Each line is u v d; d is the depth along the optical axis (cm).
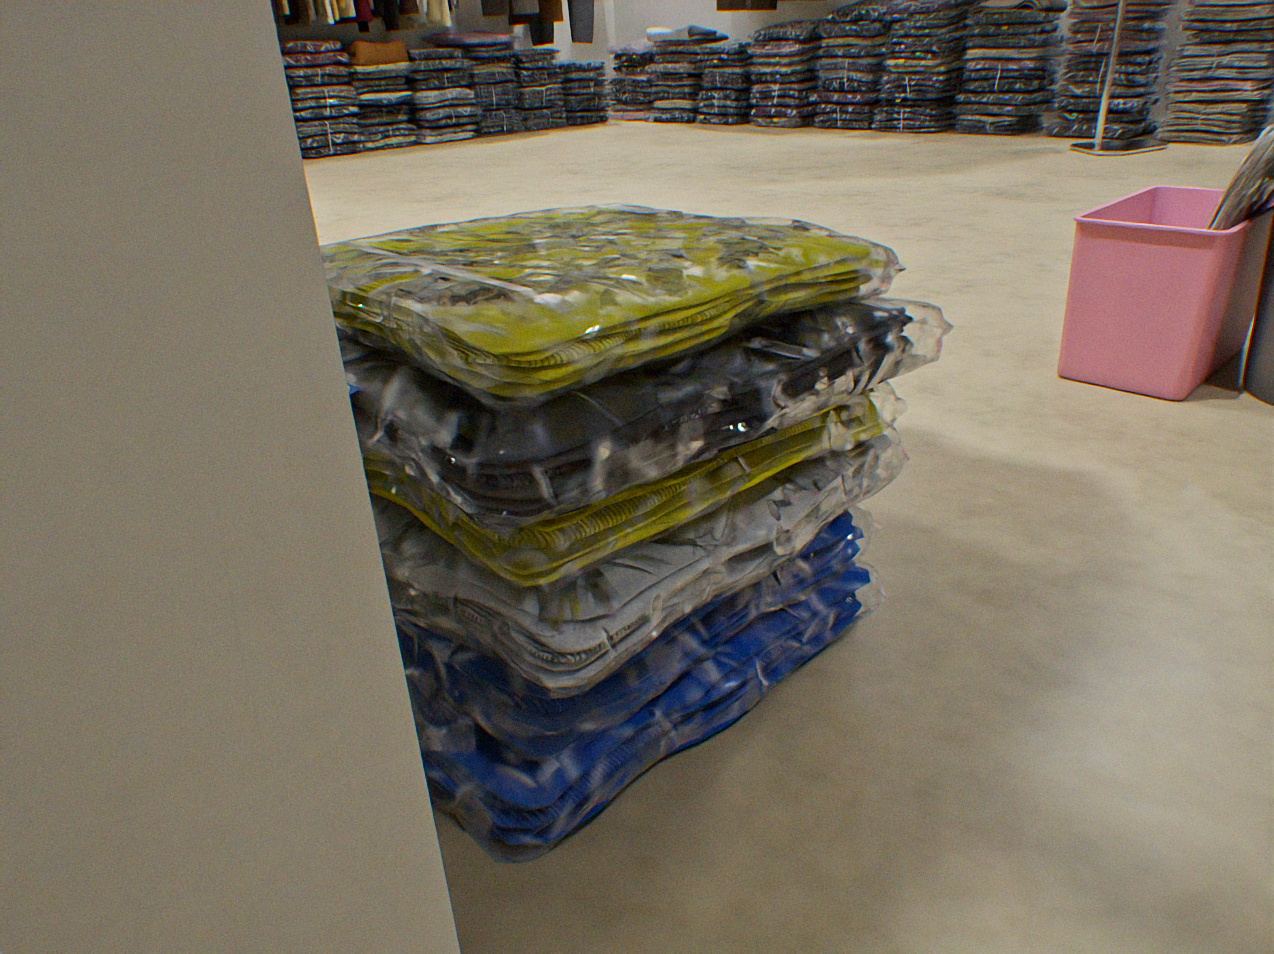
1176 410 102.5
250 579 22.6
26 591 19.0
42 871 20.9
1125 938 44.1
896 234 195.9
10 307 17.3
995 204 223.1
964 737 57.0
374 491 52.6
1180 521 80.1
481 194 274.6
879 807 52.2
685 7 495.8
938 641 66.0
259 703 23.8
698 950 44.5
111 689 20.9
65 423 18.6
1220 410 102.0
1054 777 53.7
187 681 22.2
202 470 20.9
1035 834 50.0
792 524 54.7
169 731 22.2
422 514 49.5
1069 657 63.7
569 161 341.0
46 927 21.4
